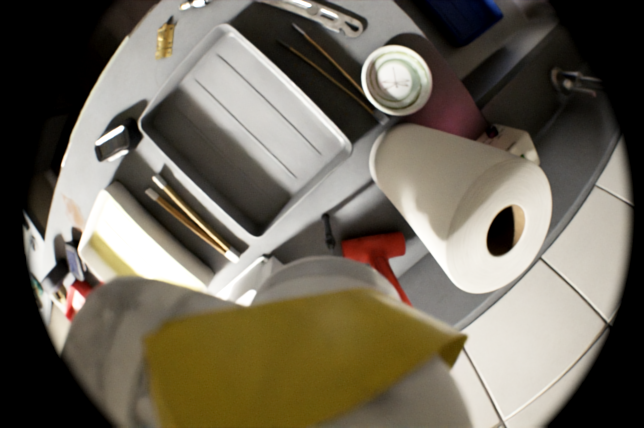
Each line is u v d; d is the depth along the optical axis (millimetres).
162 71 303
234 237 408
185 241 404
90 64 910
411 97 344
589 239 225
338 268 107
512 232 191
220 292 438
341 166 383
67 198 346
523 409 166
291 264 120
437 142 234
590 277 198
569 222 270
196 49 264
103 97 298
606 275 177
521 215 178
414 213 230
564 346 178
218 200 348
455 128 374
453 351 83
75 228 371
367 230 423
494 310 292
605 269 182
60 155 1068
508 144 310
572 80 285
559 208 281
